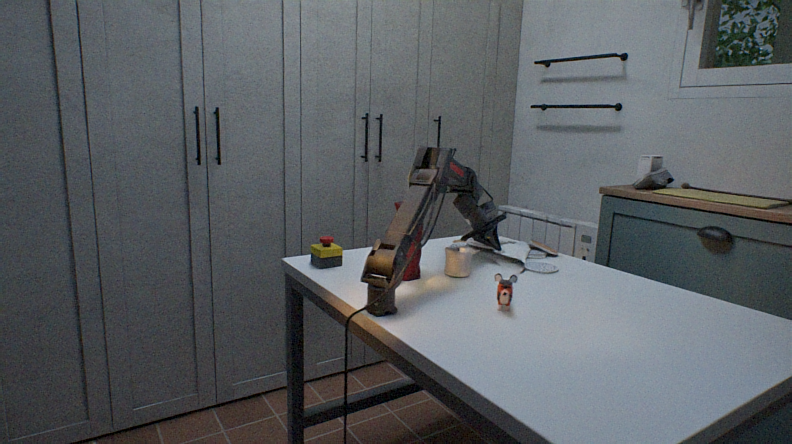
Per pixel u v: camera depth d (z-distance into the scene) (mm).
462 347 938
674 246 1667
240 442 1784
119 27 1593
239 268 1946
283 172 1972
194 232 1823
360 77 2068
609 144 2145
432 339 968
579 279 1377
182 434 1817
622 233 1822
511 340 975
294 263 1437
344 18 1993
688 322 1096
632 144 2058
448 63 2303
